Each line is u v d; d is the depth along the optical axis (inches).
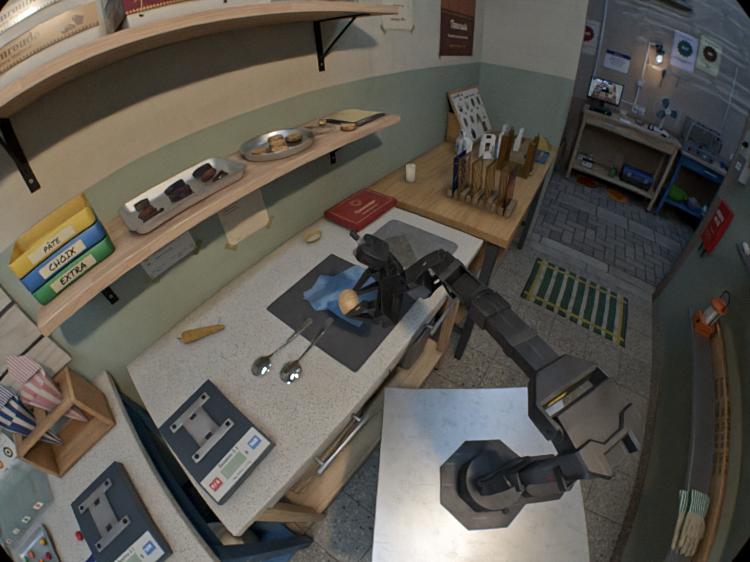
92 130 15.20
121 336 23.58
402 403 27.21
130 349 24.84
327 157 37.70
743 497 10.78
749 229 28.35
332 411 21.90
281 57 25.36
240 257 33.19
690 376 36.40
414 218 40.21
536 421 9.96
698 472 19.91
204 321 28.84
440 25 42.75
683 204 91.20
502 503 17.37
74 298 12.91
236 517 15.84
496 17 51.95
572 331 63.34
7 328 12.95
